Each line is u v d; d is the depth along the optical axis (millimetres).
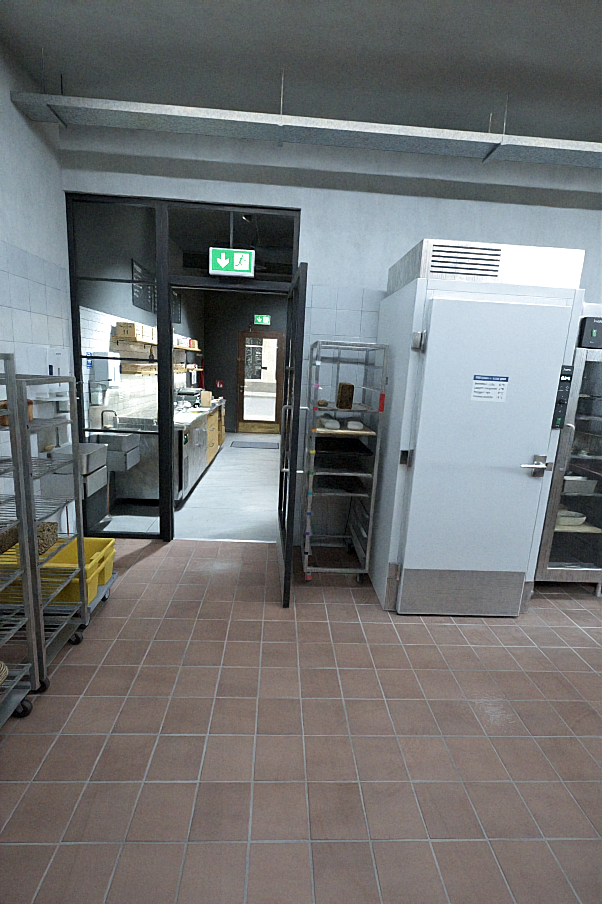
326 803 1535
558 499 2857
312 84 2609
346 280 3294
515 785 1644
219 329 9029
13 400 1593
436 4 1996
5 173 2455
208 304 8918
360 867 1344
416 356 2466
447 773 1677
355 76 2517
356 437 3548
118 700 1944
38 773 1588
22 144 2600
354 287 3307
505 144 2652
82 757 1660
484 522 2629
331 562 3436
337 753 1737
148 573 3103
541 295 2430
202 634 2446
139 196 3124
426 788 1611
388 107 2796
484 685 2164
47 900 1221
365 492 3031
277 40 2271
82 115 2586
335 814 1499
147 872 1300
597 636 2634
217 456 7039
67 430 3315
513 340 2413
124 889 1256
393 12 2053
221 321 8998
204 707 1931
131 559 3303
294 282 2683
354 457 3476
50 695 1953
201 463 5423
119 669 2136
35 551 1785
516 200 3236
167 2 2067
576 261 2431
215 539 3753
